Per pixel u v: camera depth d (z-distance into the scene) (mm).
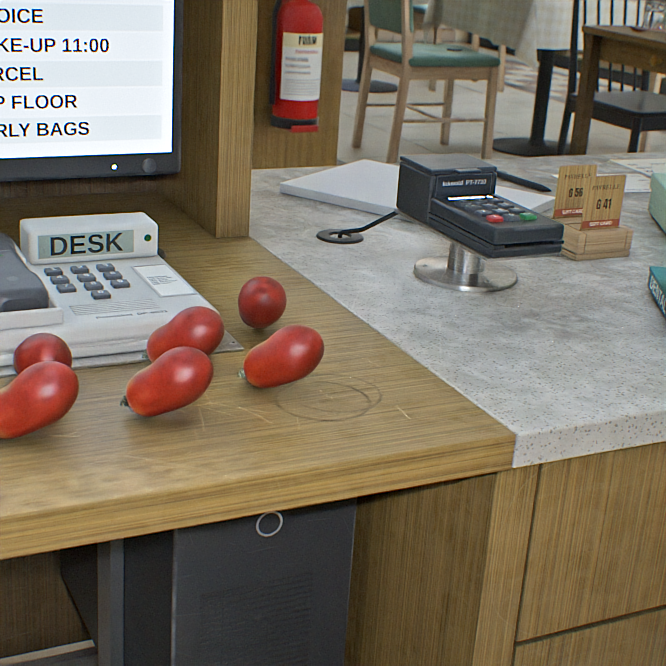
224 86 1256
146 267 1095
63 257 1087
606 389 972
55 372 798
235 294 1138
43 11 1067
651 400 956
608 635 1037
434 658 1033
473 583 960
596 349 1058
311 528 1082
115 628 1208
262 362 905
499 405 927
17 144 1099
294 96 3621
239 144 1286
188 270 1199
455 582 986
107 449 814
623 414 926
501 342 1060
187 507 775
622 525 995
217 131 1275
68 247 1086
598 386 977
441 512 996
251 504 797
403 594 1075
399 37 9579
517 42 5151
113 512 752
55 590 1639
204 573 1047
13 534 727
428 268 1236
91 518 747
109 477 777
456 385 960
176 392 836
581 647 1027
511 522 937
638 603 1040
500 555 945
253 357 911
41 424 804
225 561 1052
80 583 1387
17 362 870
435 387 953
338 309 1116
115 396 898
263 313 1003
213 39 1259
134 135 1144
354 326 1075
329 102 3863
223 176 1291
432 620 1029
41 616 1644
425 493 1018
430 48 5352
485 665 982
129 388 852
